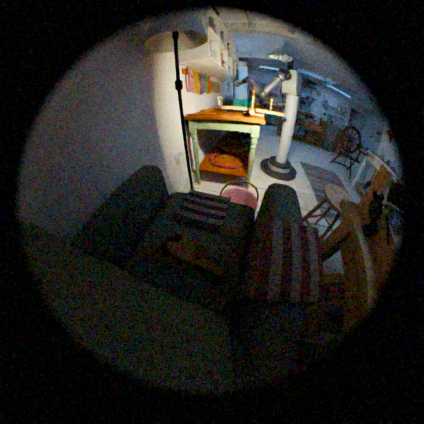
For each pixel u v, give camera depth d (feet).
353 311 0.327
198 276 1.276
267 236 0.946
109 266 0.896
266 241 0.916
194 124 3.201
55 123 0.537
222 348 0.299
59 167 0.796
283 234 0.943
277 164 4.874
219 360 0.203
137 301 0.460
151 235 1.667
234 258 1.427
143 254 1.439
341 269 2.028
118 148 1.654
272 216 1.194
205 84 3.438
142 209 1.756
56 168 0.756
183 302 0.823
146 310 0.396
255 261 0.920
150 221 1.981
